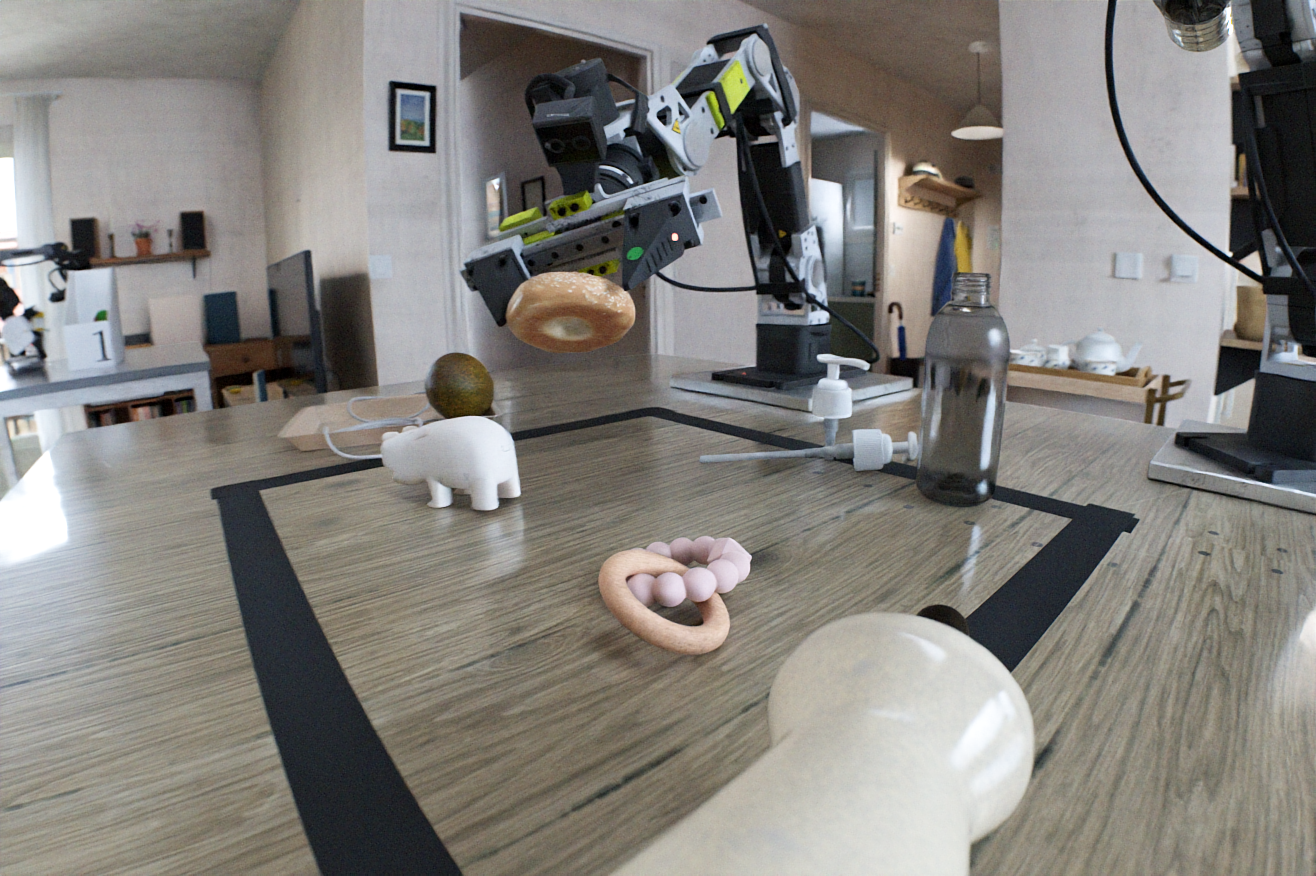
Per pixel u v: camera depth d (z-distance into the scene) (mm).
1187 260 1539
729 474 495
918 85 4135
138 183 3097
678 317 2992
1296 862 116
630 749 198
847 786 98
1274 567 285
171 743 181
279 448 592
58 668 211
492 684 232
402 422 686
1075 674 220
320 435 575
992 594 289
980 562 326
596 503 434
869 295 5040
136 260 3071
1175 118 1476
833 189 5947
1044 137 1786
